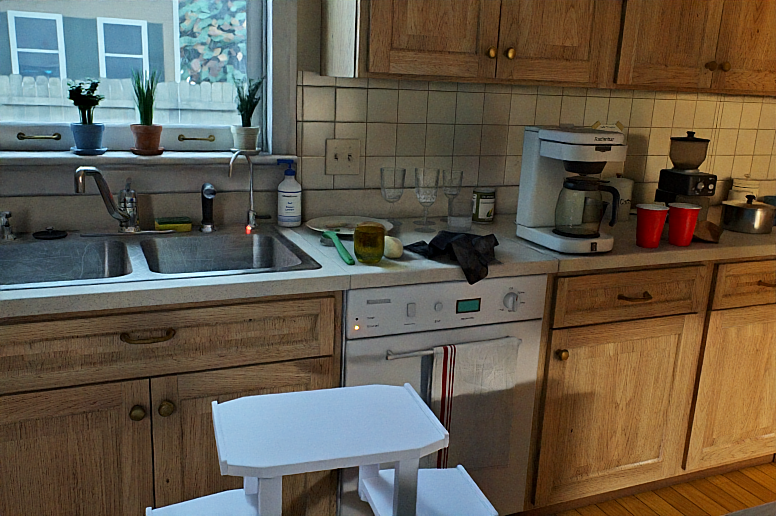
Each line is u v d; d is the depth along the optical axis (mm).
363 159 2301
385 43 1889
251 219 2097
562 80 2138
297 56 2141
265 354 1679
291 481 1794
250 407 1181
